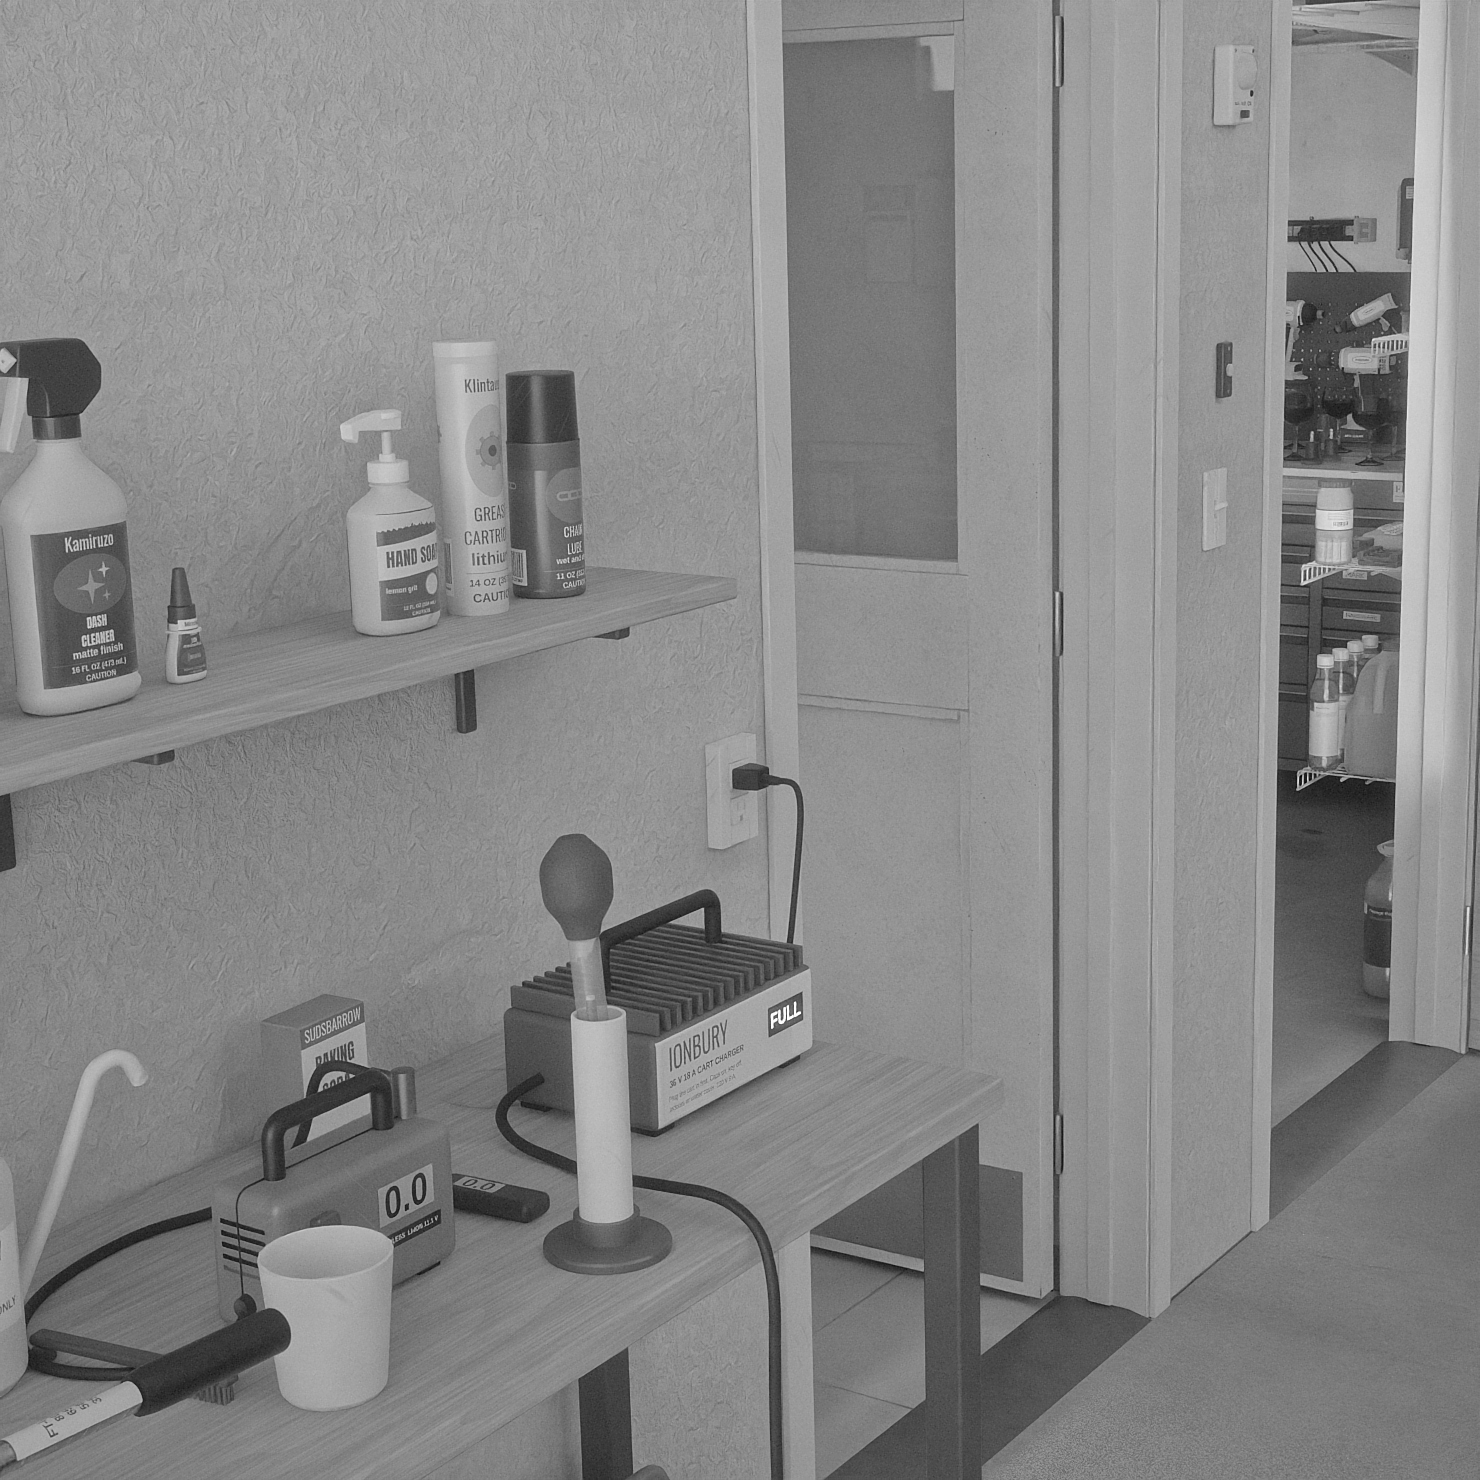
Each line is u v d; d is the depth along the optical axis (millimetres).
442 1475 2552
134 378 2081
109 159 2037
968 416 3719
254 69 2154
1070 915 3853
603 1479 2684
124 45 2038
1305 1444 3530
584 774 2625
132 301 2071
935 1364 2413
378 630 2162
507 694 2510
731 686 2826
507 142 2427
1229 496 3860
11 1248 1795
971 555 3761
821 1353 3833
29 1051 2063
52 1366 1828
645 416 2648
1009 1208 3951
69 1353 1833
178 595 1983
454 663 2102
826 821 4001
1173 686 3741
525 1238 2040
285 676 2012
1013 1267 3968
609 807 2665
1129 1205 3895
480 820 2496
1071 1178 3944
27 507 1843
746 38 2726
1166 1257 3928
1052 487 3932
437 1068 2429
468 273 2400
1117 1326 3879
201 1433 1742
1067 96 3597
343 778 2331
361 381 2297
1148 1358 3790
